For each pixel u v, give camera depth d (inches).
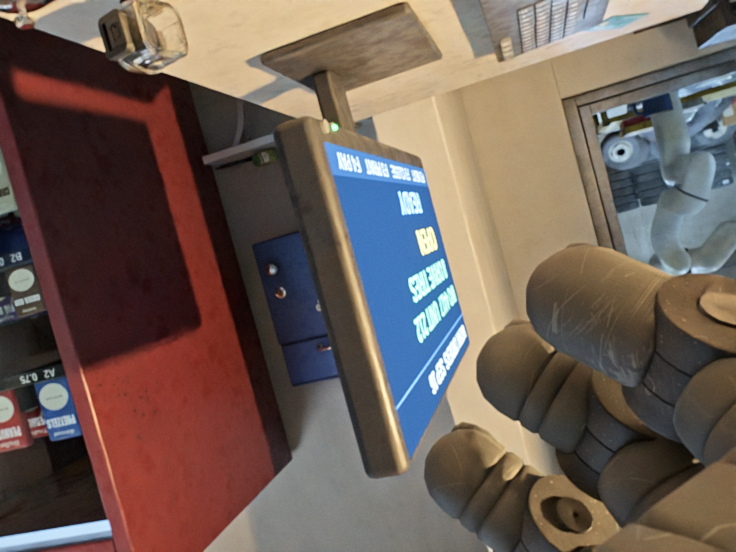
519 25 31.84
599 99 70.78
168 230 67.94
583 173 71.94
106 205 59.29
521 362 4.75
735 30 58.03
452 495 5.08
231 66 29.16
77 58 60.58
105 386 53.38
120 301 57.82
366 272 23.53
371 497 81.18
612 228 72.00
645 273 3.95
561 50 43.67
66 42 59.62
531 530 4.77
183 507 59.06
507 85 72.10
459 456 5.13
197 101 81.77
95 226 57.13
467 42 35.55
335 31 27.42
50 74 56.45
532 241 73.11
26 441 64.51
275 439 78.84
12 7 14.78
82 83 60.37
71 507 64.48
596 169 71.81
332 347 22.69
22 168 50.78
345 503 82.16
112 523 51.95
